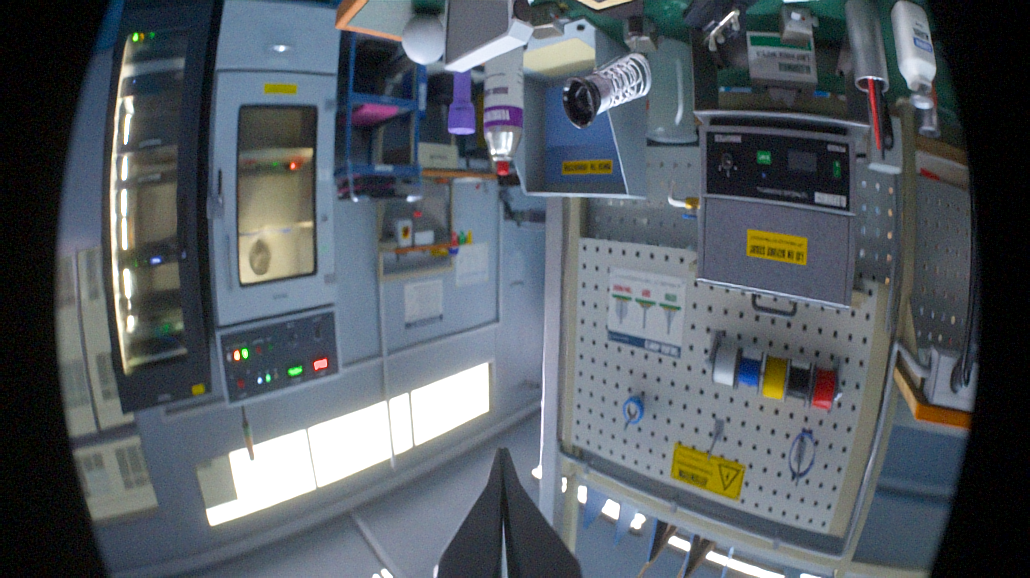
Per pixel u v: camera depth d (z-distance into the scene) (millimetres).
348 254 2700
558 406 1122
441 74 2671
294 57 1545
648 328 880
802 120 391
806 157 397
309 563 2225
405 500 3109
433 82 2752
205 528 1791
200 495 1787
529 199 4248
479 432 3940
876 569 445
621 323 931
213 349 1905
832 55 398
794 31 343
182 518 1639
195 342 1280
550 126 842
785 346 648
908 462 1998
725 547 2417
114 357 899
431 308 3364
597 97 405
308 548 2357
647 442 904
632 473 1061
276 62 1472
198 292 1284
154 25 863
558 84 818
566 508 1175
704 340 784
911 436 1996
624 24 515
